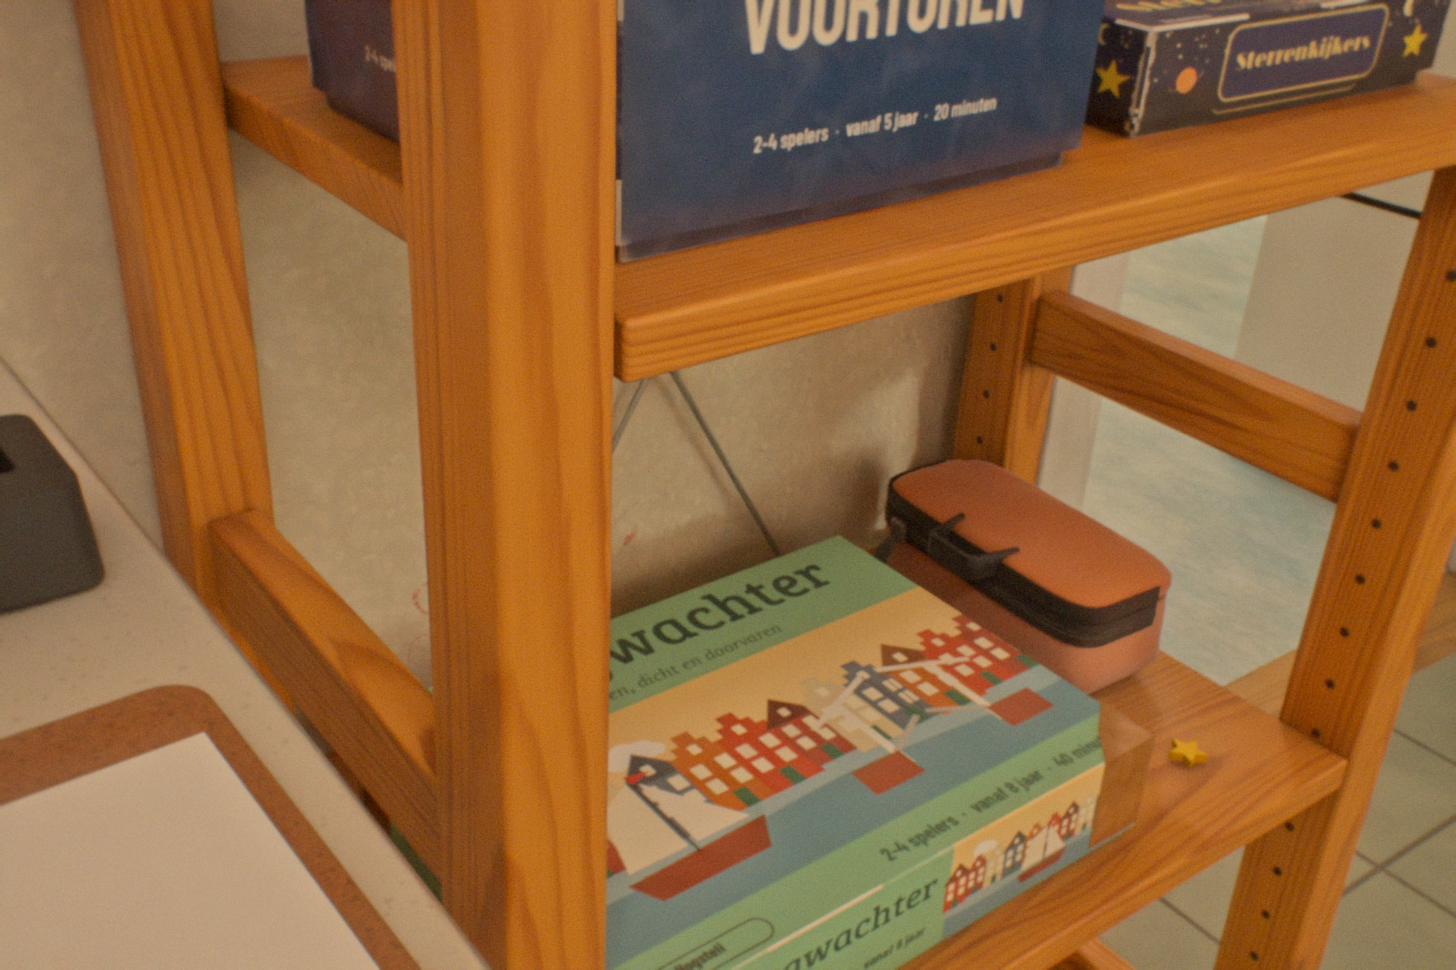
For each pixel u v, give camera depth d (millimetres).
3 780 346
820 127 430
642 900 587
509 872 427
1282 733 802
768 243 430
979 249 444
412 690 516
